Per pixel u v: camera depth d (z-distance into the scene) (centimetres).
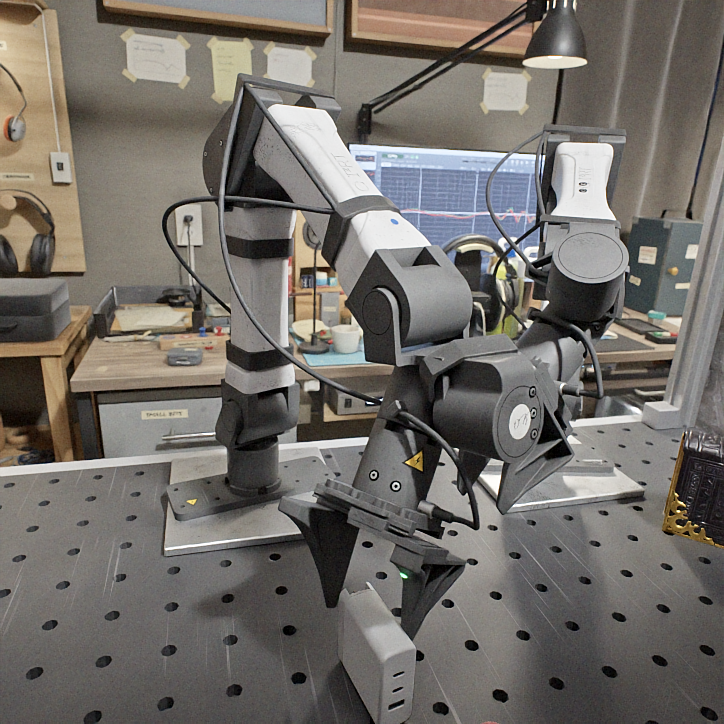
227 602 55.3
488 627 52.3
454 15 164.5
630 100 189.5
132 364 121.8
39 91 146.6
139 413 122.1
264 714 43.0
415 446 41.6
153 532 63.7
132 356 126.8
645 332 162.5
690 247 179.6
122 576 57.2
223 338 135.7
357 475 43.0
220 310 166.7
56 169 151.1
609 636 51.9
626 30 179.4
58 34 144.0
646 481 79.3
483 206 164.0
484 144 185.6
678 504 66.3
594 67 181.2
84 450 119.6
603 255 45.1
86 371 116.6
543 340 49.3
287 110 48.6
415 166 155.5
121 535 63.0
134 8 143.2
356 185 45.6
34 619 51.0
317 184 43.6
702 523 65.6
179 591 55.1
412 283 40.2
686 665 49.1
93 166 158.0
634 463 84.2
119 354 127.7
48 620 50.9
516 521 68.7
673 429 96.6
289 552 61.4
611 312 49.0
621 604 55.9
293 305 154.7
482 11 166.4
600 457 81.0
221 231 45.8
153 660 47.3
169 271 172.2
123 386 114.5
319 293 150.1
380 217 44.1
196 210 167.1
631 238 194.3
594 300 45.7
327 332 144.9
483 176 161.5
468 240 131.9
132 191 162.6
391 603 54.7
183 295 172.5
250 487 67.5
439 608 54.3
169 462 78.8
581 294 45.3
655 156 201.9
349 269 43.6
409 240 43.7
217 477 71.5
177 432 125.8
